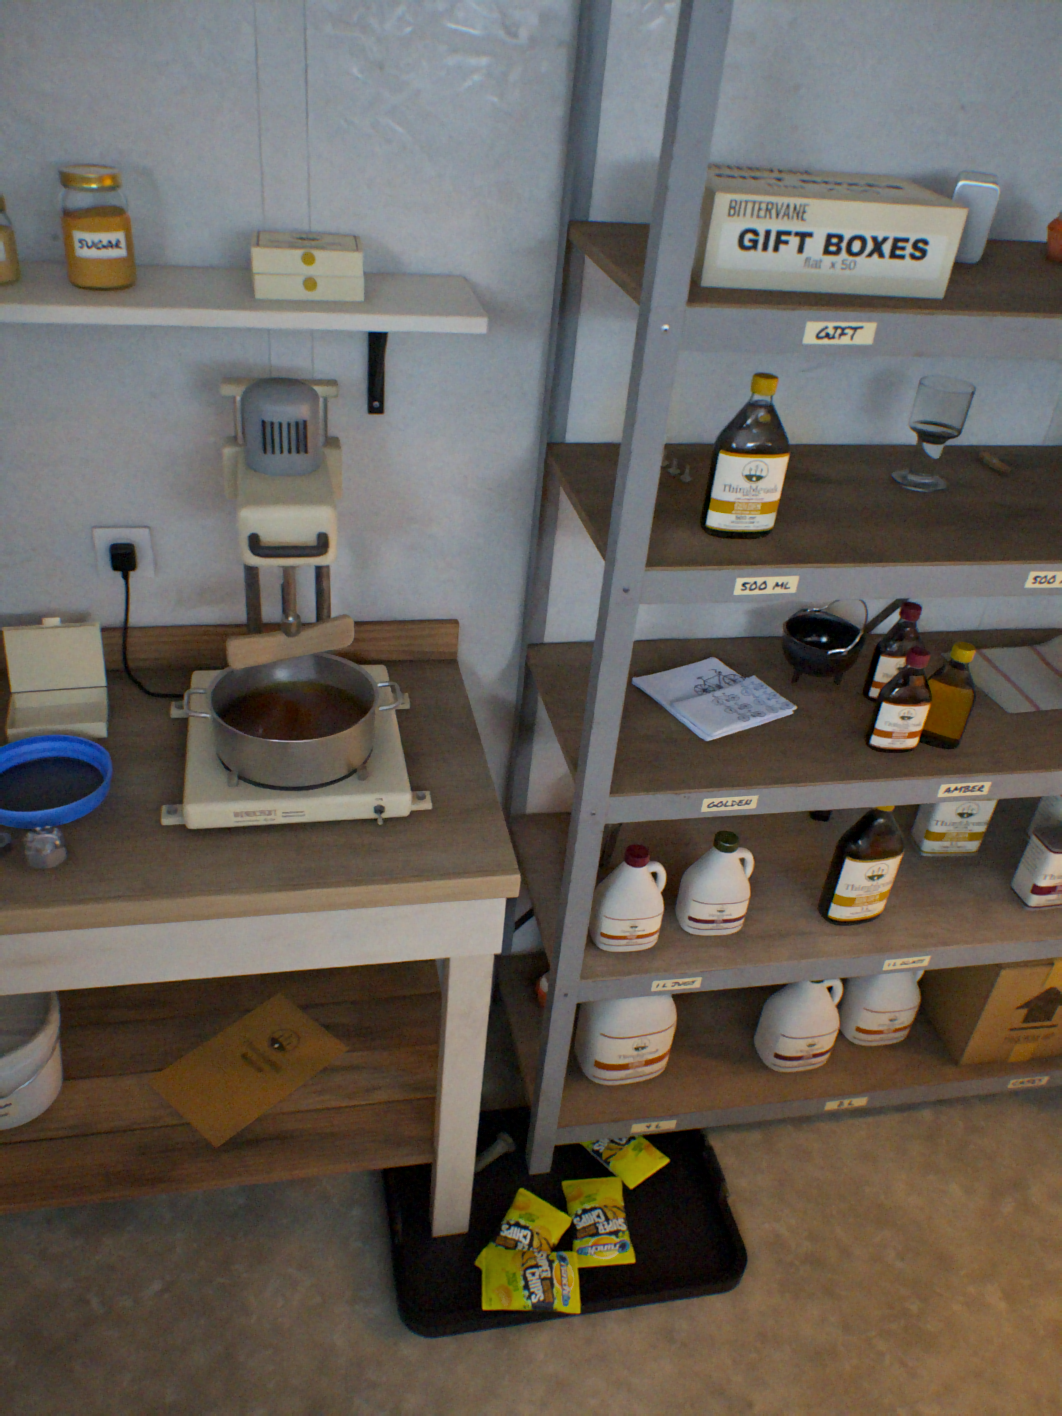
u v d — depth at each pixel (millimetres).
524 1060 2190
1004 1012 2182
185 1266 1949
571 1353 1878
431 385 1698
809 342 1302
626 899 1856
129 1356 1820
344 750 1535
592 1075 2147
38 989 1503
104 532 1723
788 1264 2037
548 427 1722
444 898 1508
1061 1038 2263
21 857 1466
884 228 1306
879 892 1976
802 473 1746
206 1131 1912
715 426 1822
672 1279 1984
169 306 1371
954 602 2114
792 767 1730
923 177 1659
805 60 1540
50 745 1636
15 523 1699
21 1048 1795
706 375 1770
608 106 1527
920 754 1786
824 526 1584
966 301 1360
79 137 1434
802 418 1842
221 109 1446
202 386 1637
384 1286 1947
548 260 1627
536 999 2320
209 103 1439
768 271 1318
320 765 1524
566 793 2202
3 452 1637
